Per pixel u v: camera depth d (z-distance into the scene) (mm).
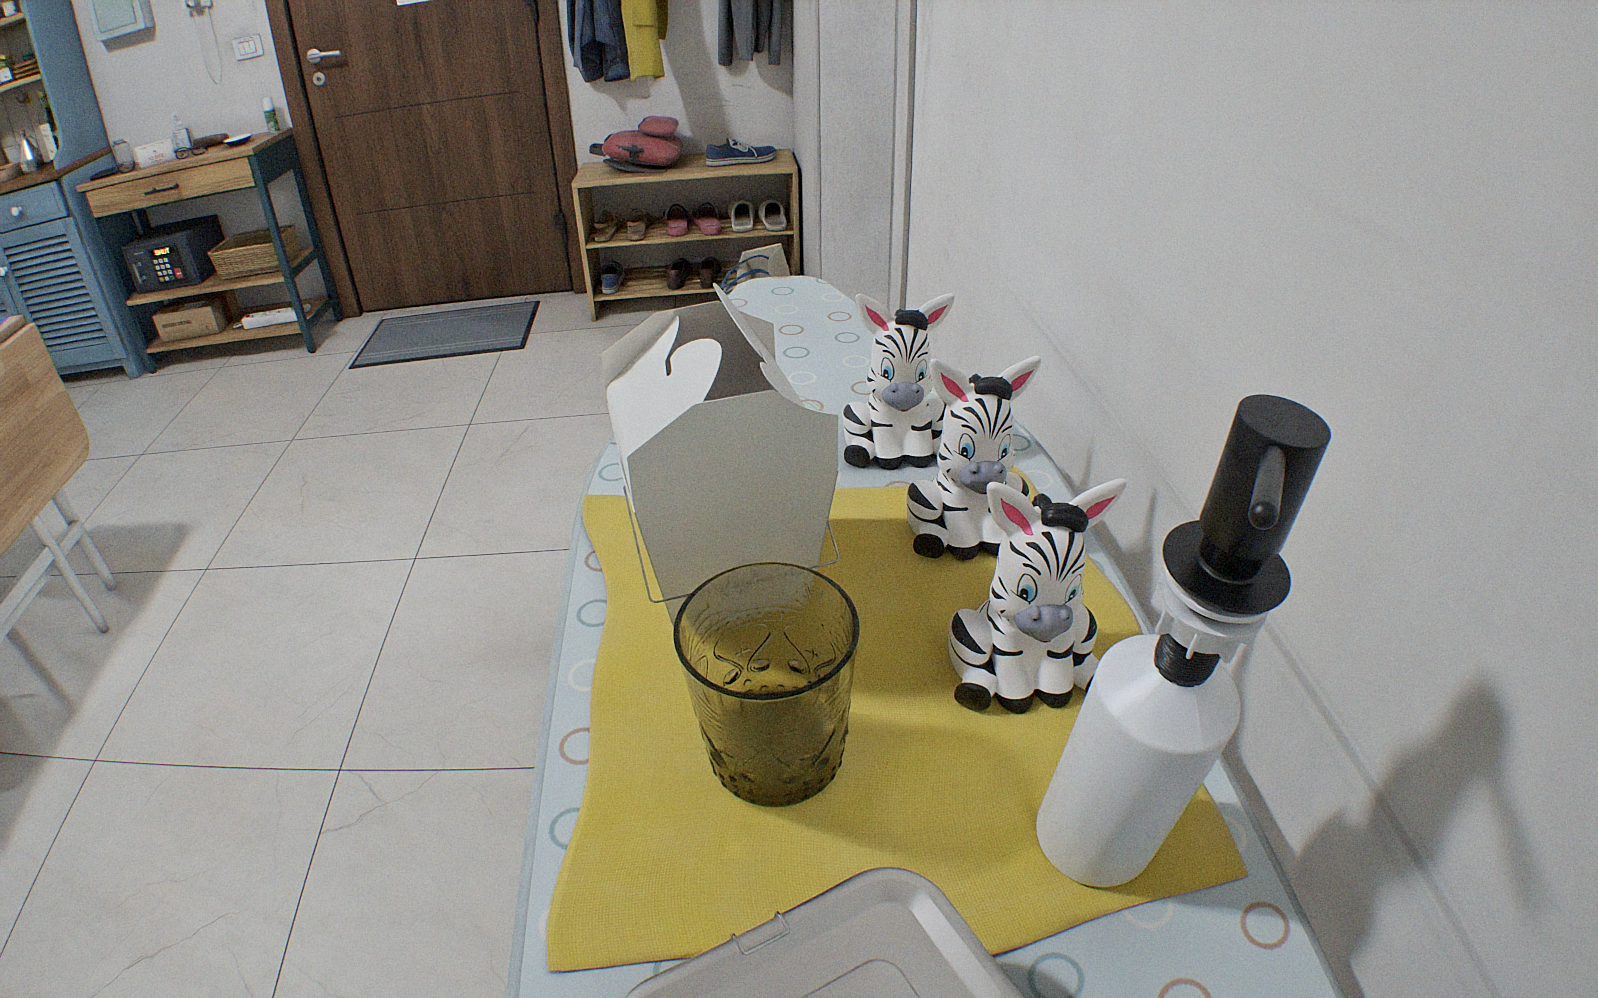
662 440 376
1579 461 208
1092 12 532
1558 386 215
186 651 1543
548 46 2537
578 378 2513
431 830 1232
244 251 2541
